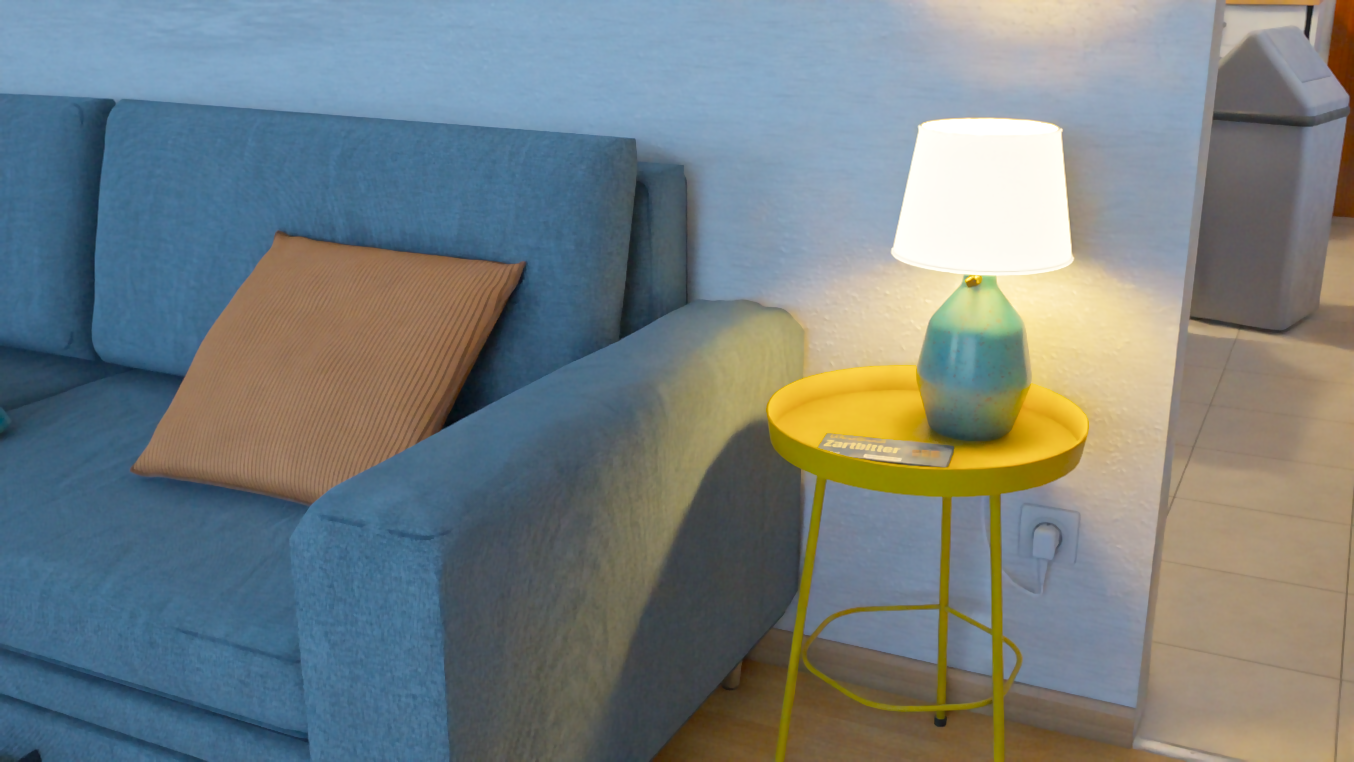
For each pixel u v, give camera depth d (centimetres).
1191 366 370.4
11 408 210.8
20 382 216.9
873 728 200.6
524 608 136.2
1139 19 169.1
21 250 219.5
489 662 131.6
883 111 186.6
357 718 131.6
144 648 144.5
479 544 127.2
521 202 179.9
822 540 209.3
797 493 204.2
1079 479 188.7
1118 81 172.2
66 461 181.3
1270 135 387.1
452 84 216.1
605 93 204.6
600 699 154.1
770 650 217.7
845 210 192.9
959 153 156.1
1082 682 196.8
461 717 128.4
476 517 127.5
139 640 144.7
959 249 157.3
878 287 193.9
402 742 129.8
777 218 197.9
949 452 162.5
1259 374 363.3
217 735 143.7
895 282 192.6
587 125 207.4
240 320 178.1
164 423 175.6
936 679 205.9
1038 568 191.4
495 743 134.6
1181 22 167.1
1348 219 564.4
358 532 125.5
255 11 229.4
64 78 253.3
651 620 163.6
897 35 182.9
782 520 199.9
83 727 154.5
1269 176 389.9
